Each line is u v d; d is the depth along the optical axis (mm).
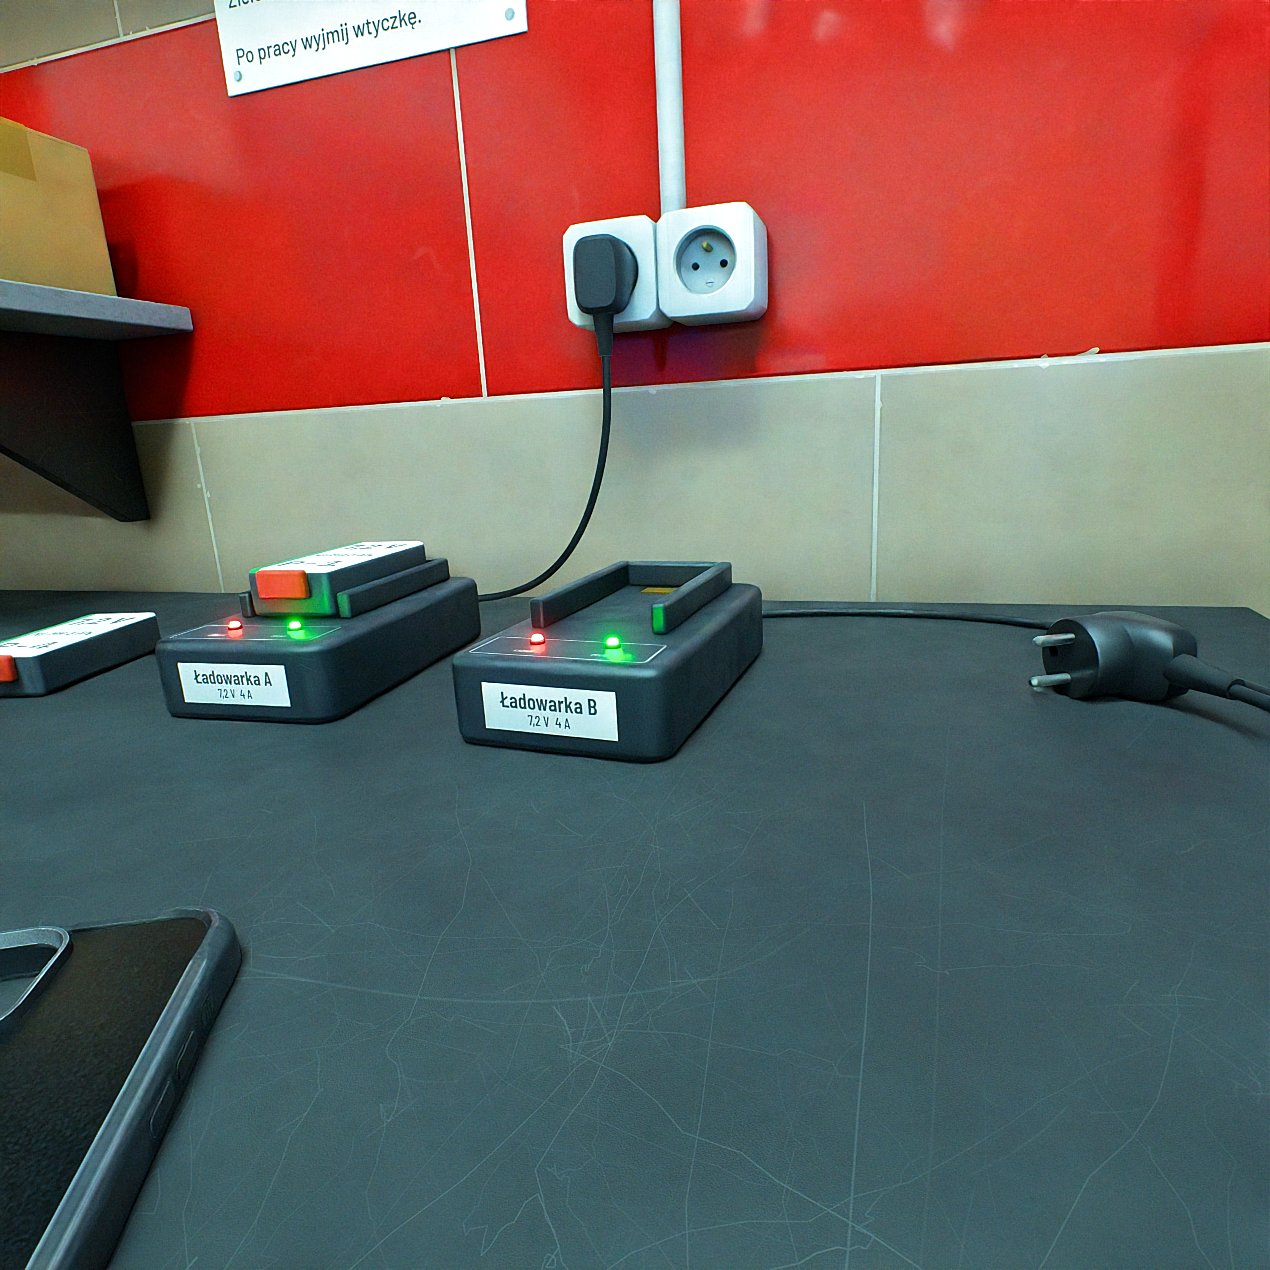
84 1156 139
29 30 682
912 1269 125
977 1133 148
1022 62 484
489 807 288
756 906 221
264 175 651
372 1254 132
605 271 512
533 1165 146
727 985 190
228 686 386
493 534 671
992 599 566
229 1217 139
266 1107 162
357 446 689
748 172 544
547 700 324
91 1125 145
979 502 553
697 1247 130
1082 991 182
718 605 406
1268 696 305
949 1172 141
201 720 398
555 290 604
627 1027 179
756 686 405
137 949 196
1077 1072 160
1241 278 479
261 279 676
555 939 211
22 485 816
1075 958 193
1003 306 519
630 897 228
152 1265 132
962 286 523
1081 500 534
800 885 230
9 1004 197
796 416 575
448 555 689
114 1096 151
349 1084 167
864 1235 130
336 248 648
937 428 549
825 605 572
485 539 674
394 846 264
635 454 617
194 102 653
